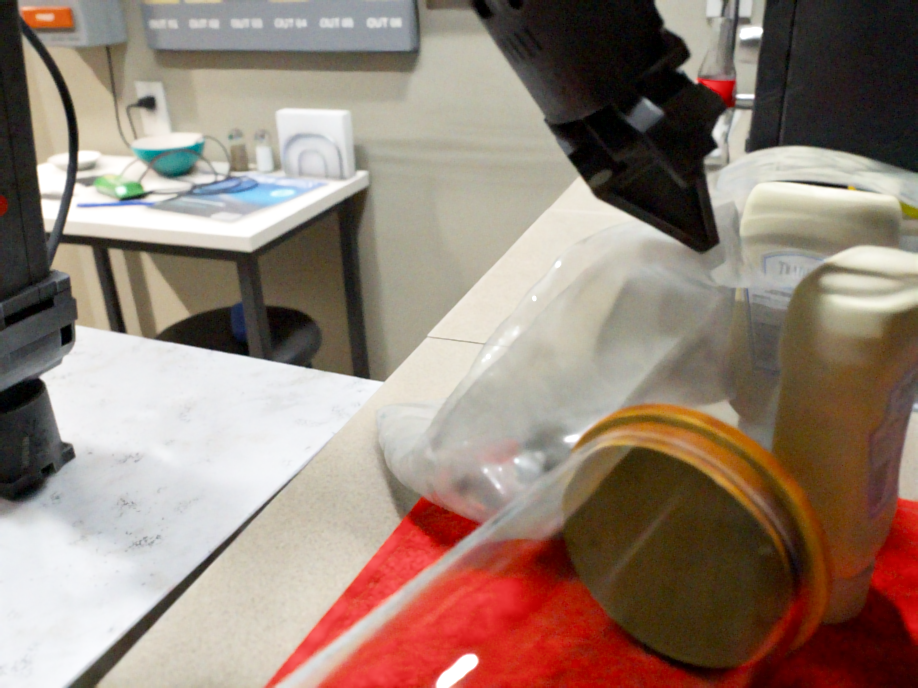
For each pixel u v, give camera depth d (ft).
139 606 1.483
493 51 5.065
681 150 0.911
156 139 5.874
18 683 1.334
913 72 2.757
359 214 5.865
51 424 1.856
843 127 2.898
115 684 1.095
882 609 1.151
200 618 1.199
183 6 5.553
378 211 5.801
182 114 6.037
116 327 6.883
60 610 1.481
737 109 4.588
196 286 6.665
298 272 6.257
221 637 1.164
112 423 2.072
